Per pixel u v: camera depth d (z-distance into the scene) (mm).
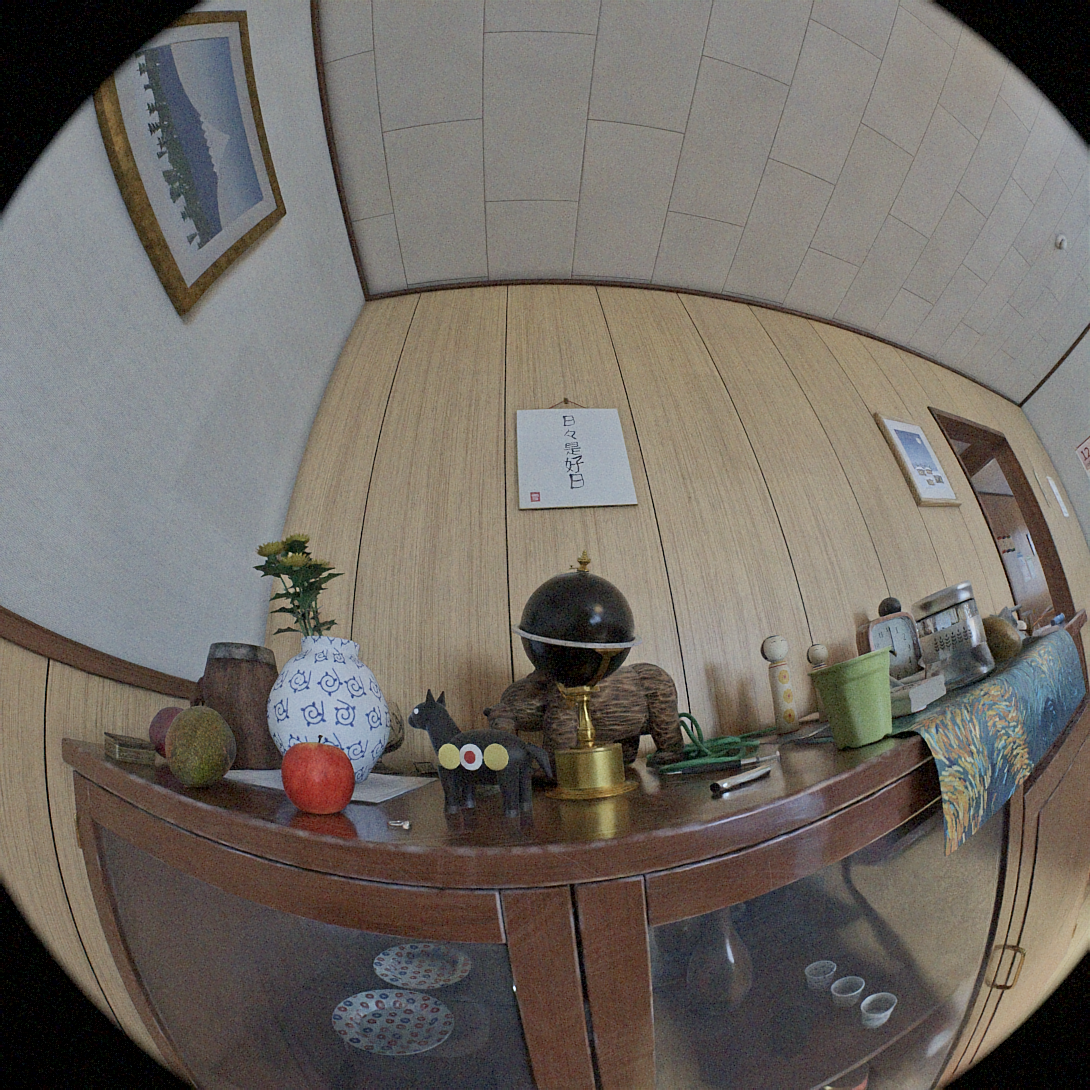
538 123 706
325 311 897
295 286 709
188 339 400
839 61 329
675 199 962
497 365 1036
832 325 1382
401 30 328
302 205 617
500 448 910
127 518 321
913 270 1026
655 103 639
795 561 842
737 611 781
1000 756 189
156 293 292
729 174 849
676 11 322
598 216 1030
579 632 379
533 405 975
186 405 432
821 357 1237
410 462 879
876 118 477
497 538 813
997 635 335
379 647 699
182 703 397
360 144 652
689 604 782
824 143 650
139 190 148
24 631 124
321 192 679
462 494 851
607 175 887
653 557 820
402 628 719
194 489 476
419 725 335
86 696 208
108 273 181
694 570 814
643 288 1286
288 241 618
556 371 1037
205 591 501
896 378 1288
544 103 643
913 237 878
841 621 785
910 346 1438
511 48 457
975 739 204
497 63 500
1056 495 1242
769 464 958
